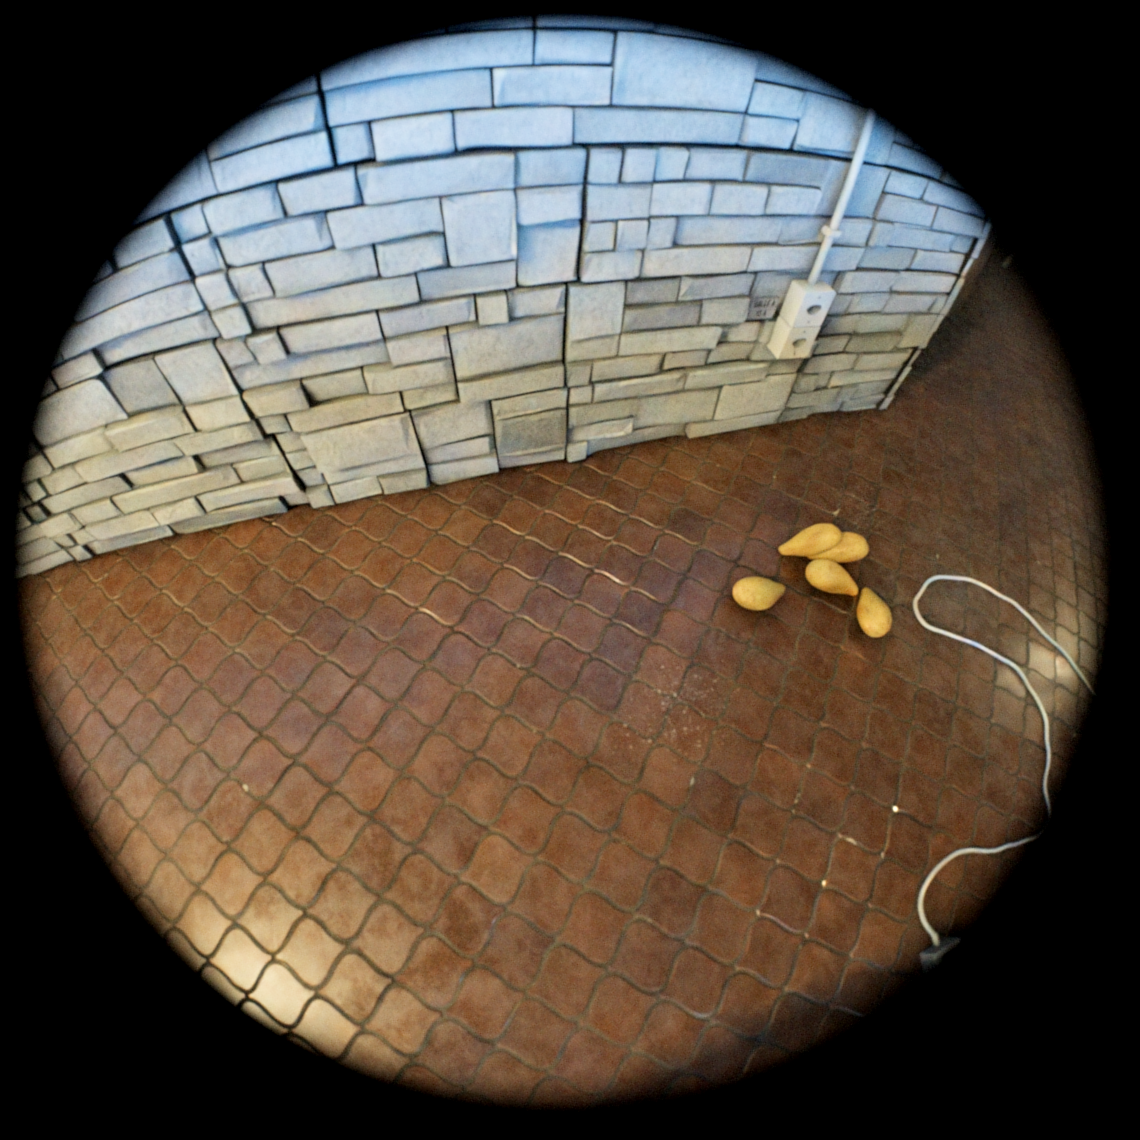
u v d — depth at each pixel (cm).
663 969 60.2
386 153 52.9
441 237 64.3
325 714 78.0
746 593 86.1
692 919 63.8
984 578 97.0
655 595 92.2
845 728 79.2
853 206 75.0
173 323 61.9
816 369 106.7
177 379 69.5
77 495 78.7
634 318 83.4
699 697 81.7
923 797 72.7
